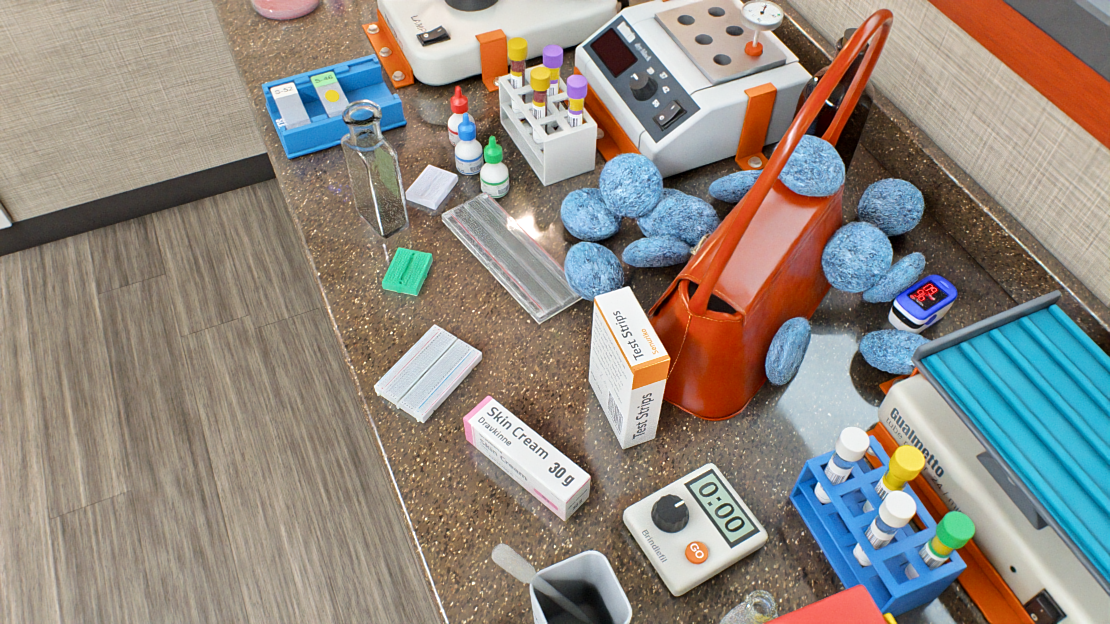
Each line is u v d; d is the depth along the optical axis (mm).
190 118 2012
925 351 679
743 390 762
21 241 2064
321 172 953
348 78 1010
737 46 938
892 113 925
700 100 895
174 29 1844
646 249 818
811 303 827
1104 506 607
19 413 1812
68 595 1583
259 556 1628
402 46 1038
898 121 917
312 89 1001
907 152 915
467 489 726
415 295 849
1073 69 723
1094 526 603
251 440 1775
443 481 731
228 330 1942
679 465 740
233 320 1958
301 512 1681
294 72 1057
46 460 1747
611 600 610
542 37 1041
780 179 781
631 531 693
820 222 784
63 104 1864
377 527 1663
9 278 2030
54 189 2002
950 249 887
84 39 1783
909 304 804
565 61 1070
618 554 693
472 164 937
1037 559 632
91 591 1588
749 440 754
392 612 1566
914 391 716
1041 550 634
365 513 1680
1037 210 810
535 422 765
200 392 1844
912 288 816
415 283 850
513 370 798
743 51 933
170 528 1661
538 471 696
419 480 731
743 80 913
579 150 923
